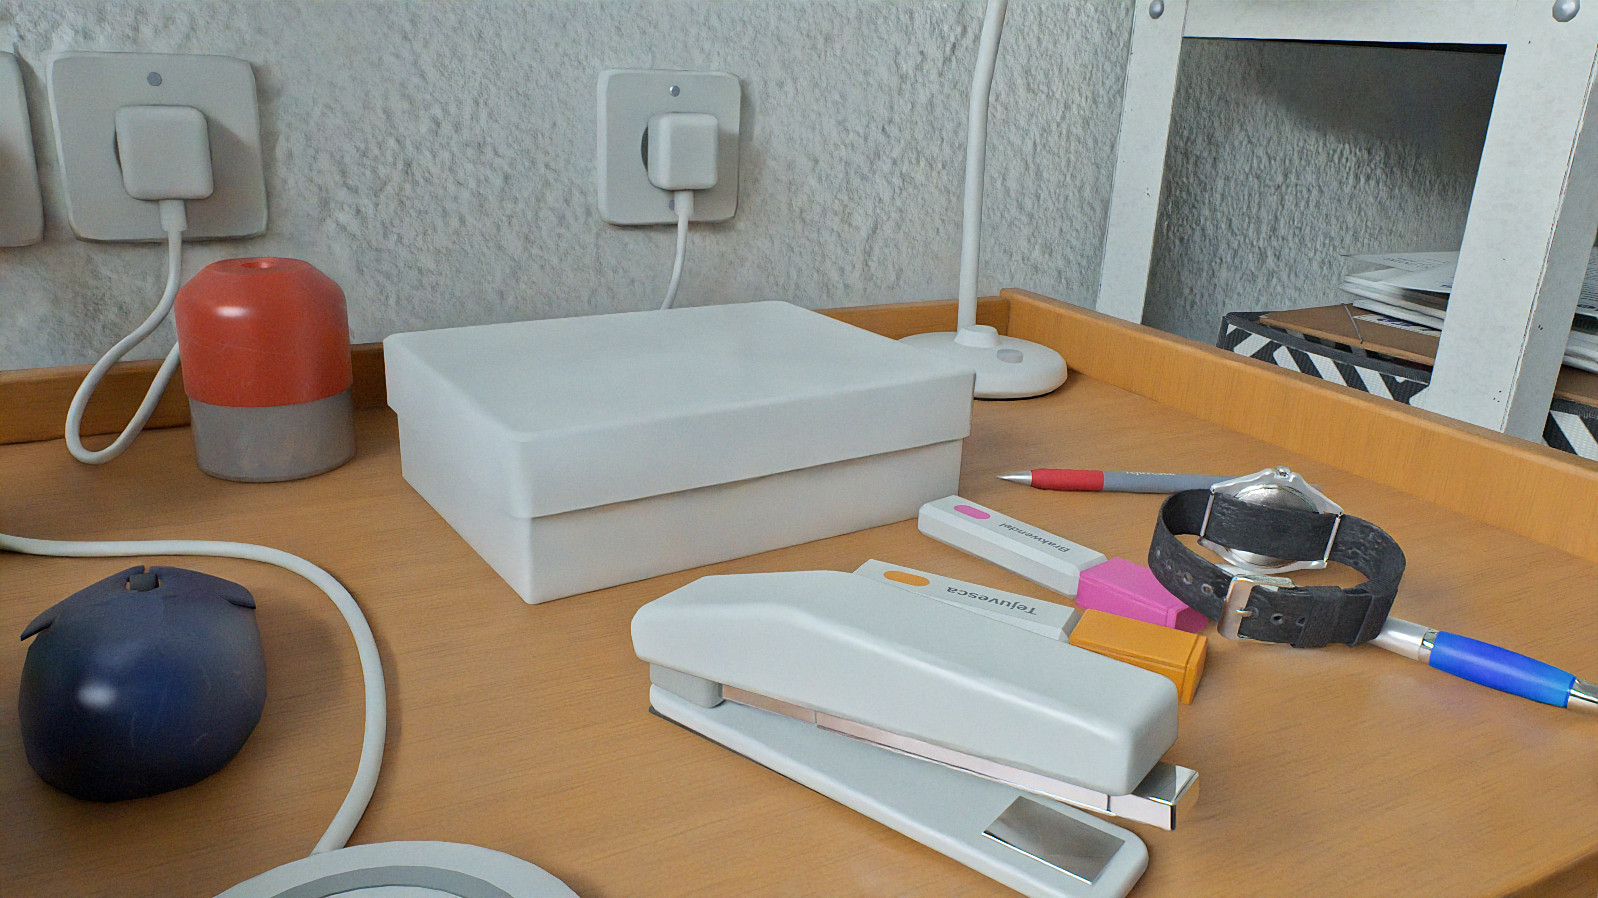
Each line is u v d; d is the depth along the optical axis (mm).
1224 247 914
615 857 282
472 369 450
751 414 425
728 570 437
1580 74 542
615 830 291
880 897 272
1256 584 371
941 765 311
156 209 551
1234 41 854
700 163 648
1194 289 912
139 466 511
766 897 271
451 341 488
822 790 304
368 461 529
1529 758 340
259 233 576
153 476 500
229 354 476
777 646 300
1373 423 562
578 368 459
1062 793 269
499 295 651
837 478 462
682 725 335
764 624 301
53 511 461
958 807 294
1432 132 992
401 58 590
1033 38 769
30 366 554
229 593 350
